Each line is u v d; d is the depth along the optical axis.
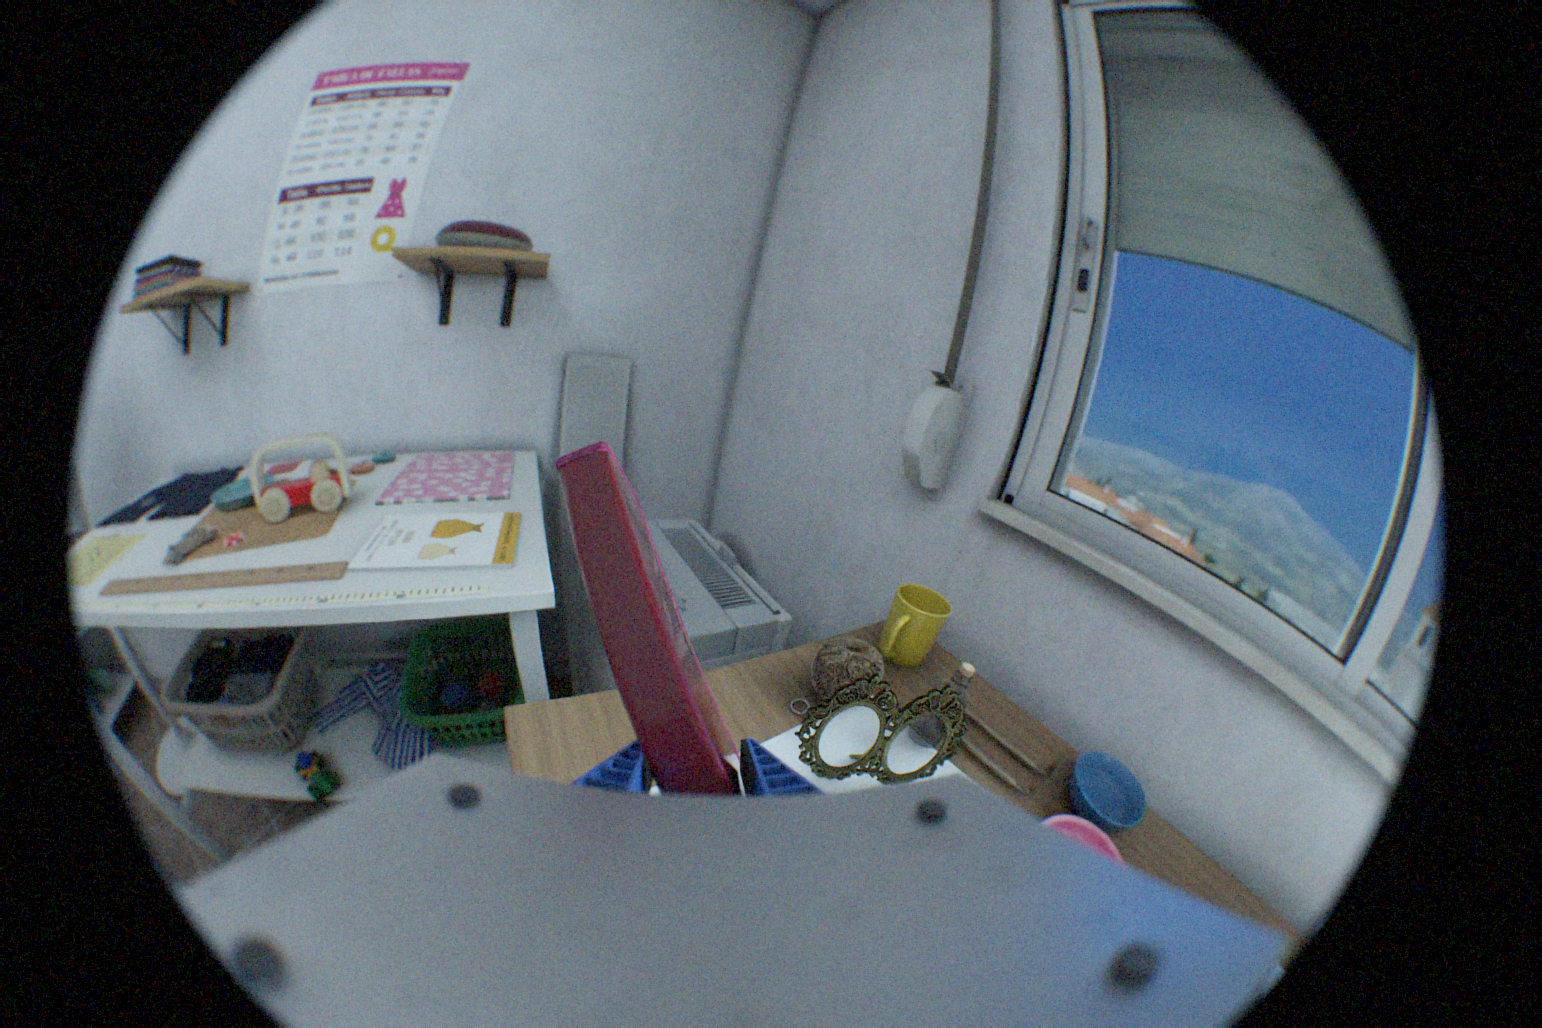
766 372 0.938
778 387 0.901
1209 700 0.227
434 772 0.051
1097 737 0.347
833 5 0.462
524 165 0.531
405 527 0.405
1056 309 0.391
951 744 0.284
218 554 0.199
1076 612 0.392
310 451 0.528
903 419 0.615
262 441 0.430
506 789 0.054
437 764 0.054
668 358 0.950
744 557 1.072
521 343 0.742
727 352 1.026
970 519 0.526
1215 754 0.204
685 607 0.584
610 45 0.423
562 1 0.277
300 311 0.389
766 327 0.925
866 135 0.557
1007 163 0.354
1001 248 0.413
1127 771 0.264
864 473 0.699
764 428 0.960
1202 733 0.226
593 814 0.053
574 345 0.812
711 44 0.513
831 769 0.300
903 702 0.415
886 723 0.283
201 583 0.150
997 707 0.420
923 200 0.499
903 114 0.468
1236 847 0.131
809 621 0.852
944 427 0.502
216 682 0.274
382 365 0.574
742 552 1.079
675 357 0.958
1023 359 0.427
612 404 0.899
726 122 0.678
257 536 0.262
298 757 0.347
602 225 0.701
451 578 0.353
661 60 0.502
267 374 0.387
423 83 0.269
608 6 0.336
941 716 0.277
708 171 0.741
